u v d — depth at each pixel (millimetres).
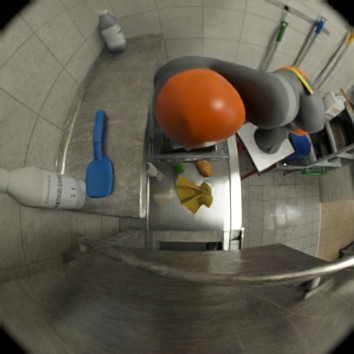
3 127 129
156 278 262
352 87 313
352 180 847
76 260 279
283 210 1594
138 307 156
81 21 218
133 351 66
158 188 907
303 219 1526
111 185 318
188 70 162
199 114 148
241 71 199
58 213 335
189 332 106
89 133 362
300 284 141
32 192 164
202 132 161
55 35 158
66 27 176
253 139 963
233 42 486
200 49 567
